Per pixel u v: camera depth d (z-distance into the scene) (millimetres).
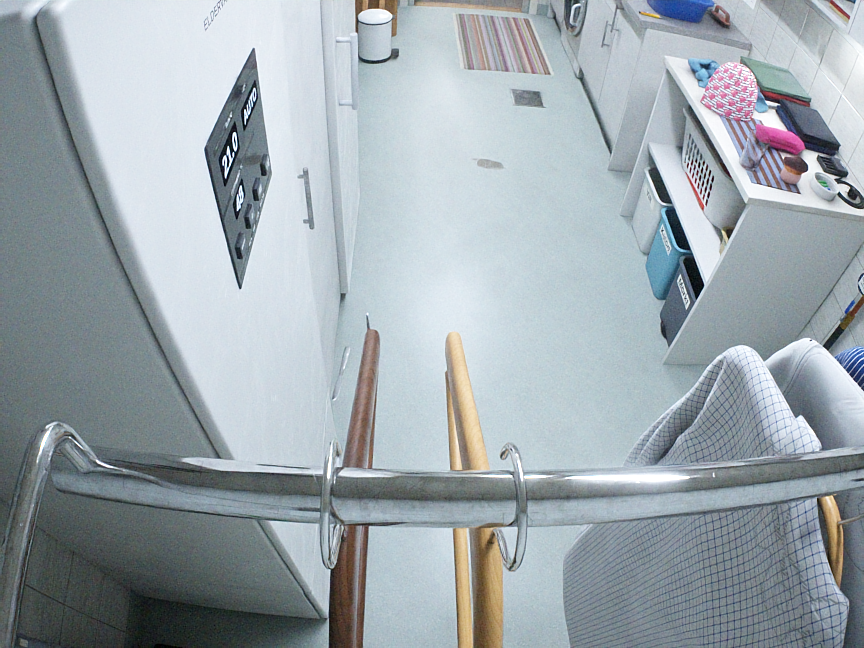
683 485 237
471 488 236
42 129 323
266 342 901
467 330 2380
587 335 2387
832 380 457
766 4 2183
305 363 1283
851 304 1703
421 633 1661
